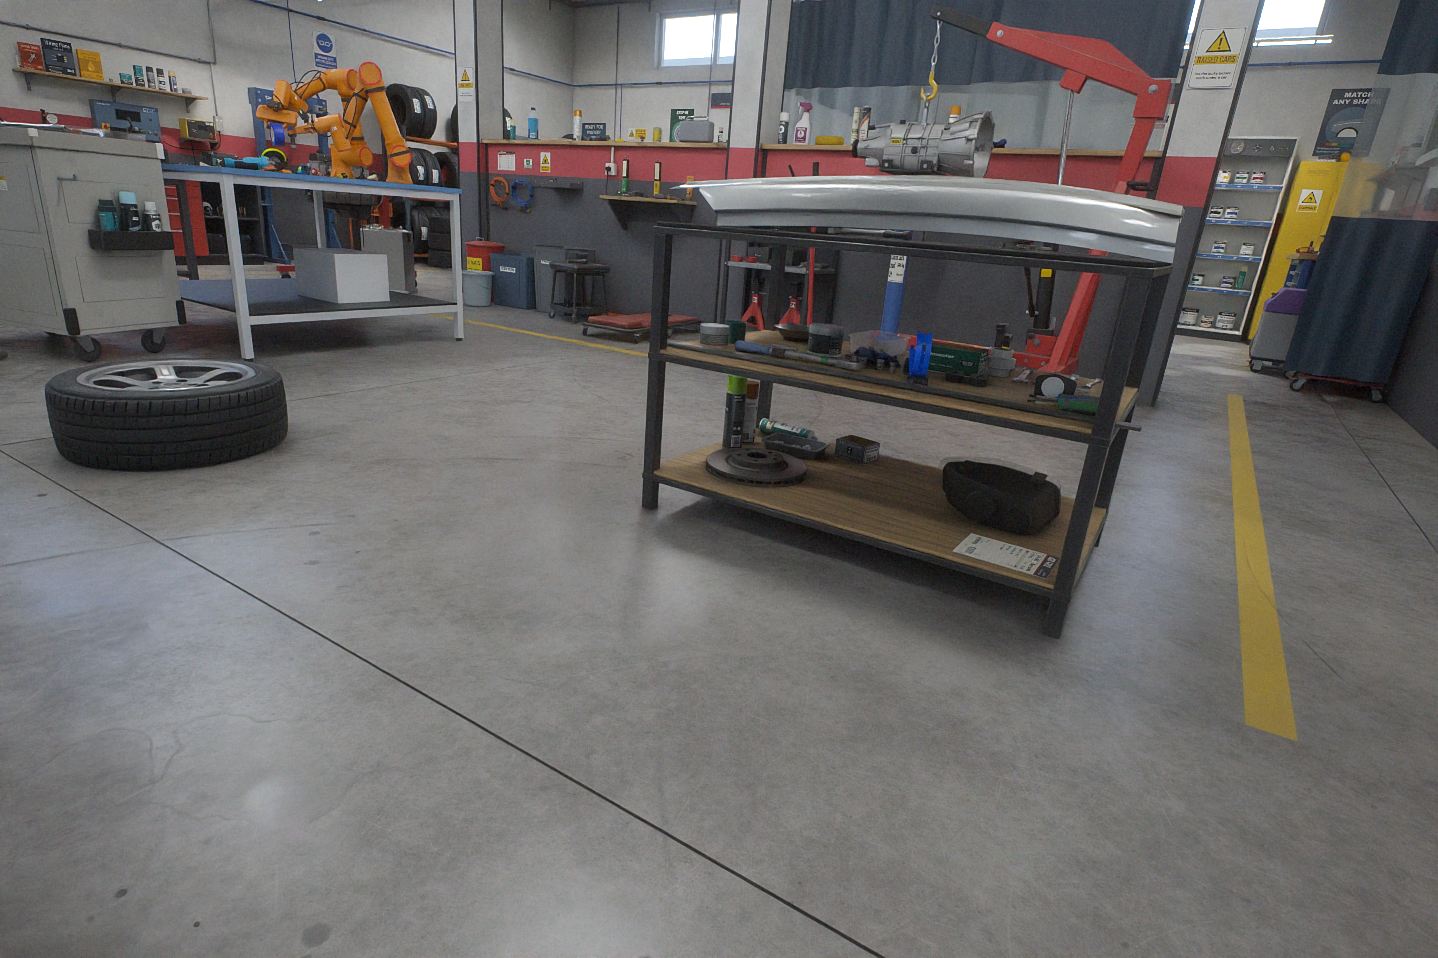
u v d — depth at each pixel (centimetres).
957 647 160.3
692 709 133.4
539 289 616.8
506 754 119.1
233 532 187.5
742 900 96.6
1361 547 236.0
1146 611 182.9
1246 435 375.3
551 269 602.9
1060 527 198.9
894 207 172.6
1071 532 159.9
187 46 771.7
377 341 444.7
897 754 125.9
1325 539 240.5
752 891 98.0
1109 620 177.1
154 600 154.7
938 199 168.7
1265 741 136.8
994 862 105.5
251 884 93.6
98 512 192.9
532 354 441.4
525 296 625.5
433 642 147.6
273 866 96.3
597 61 1176.1
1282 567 215.7
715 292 572.3
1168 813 117.3
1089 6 517.6
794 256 512.2
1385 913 102.1
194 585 161.6
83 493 203.5
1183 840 112.1
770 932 92.5
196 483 216.1
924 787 118.9
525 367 404.6
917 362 182.6
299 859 97.6
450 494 222.3
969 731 133.2
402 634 149.5
